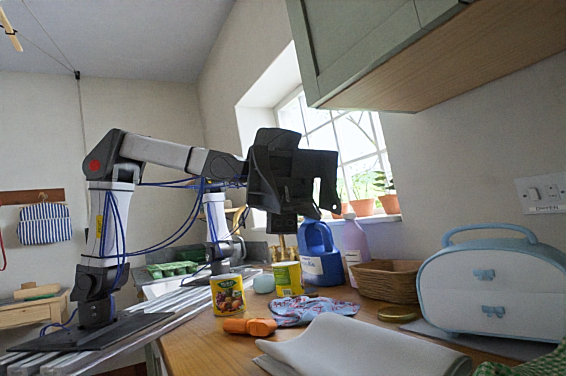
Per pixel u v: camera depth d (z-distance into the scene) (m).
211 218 1.085
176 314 0.747
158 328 0.696
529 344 0.451
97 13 1.809
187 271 1.685
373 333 0.474
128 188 0.673
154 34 2.055
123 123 2.507
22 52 2.088
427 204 0.839
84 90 2.445
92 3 1.728
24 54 2.112
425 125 0.820
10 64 2.205
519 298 0.439
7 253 2.082
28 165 2.218
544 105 0.594
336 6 0.604
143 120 2.571
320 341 0.509
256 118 2.054
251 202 0.450
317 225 1.028
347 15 0.580
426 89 0.671
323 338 0.513
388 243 0.976
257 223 1.921
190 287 1.038
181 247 2.458
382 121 0.947
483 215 0.714
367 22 0.539
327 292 0.906
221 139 2.296
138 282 1.544
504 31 0.469
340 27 0.600
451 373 0.372
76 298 0.626
